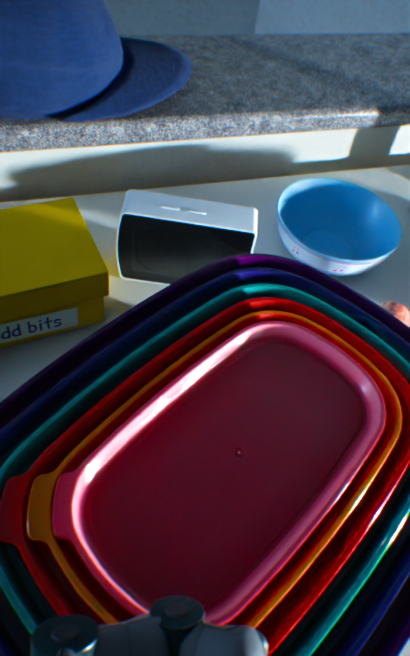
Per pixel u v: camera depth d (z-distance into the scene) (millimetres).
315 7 1334
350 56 648
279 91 572
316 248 510
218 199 543
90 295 396
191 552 247
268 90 570
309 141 596
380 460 283
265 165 601
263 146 581
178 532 252
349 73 620
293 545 248
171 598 155
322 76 606
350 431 298
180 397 298
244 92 561
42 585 227
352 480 282
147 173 560
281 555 245
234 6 1578
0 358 395
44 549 243
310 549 251
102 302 411
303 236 517
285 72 601
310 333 329
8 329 389
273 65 607
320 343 327
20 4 438
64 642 134
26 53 451
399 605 253
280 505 267
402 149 649
